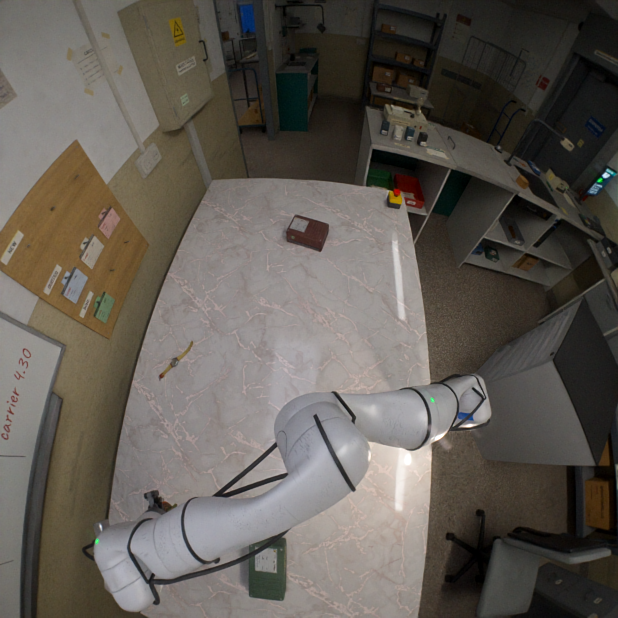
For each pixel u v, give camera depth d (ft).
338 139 9.387
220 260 2.990
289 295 2.764
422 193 4.957
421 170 5.251
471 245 5.548
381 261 2.996
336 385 2.331
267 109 8.011
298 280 2.853
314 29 8.359
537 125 5.474
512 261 5.540
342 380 2.353
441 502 3.756
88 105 1.399
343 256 3.017
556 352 2.181
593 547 0.977
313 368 2.405
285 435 0.706
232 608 1.318
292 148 8.948
